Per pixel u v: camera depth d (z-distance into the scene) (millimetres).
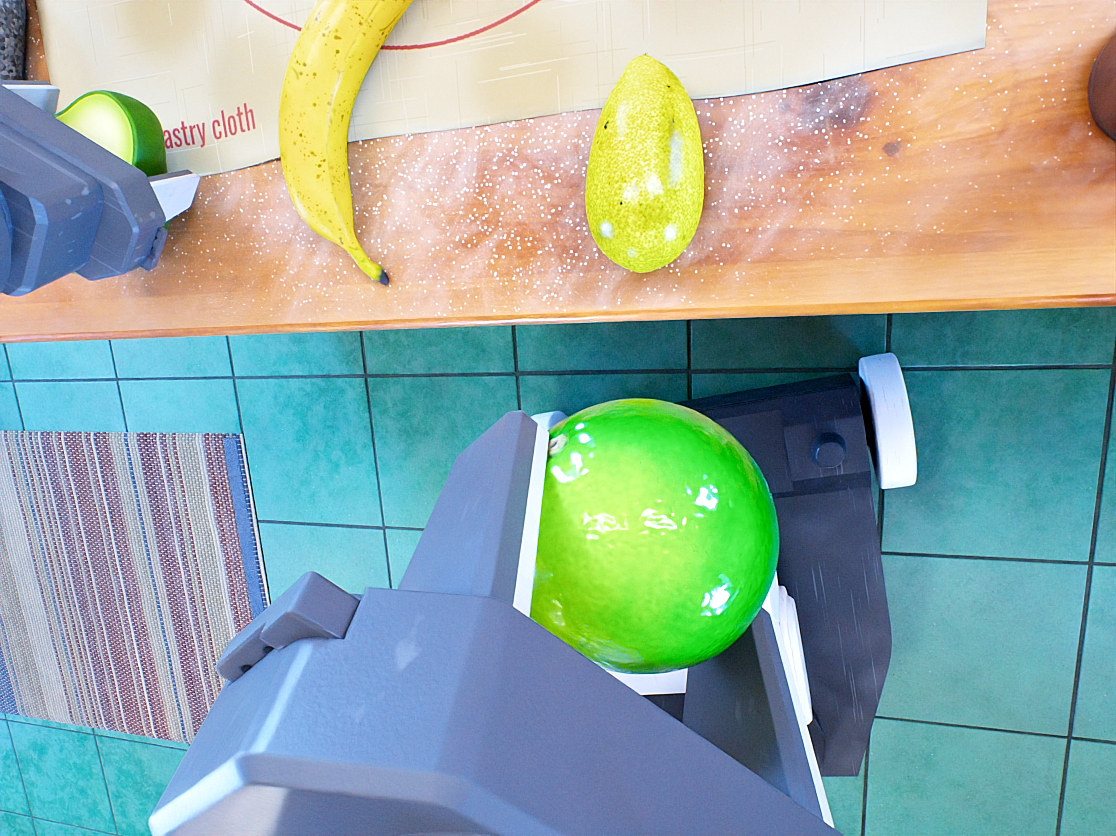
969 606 1236
